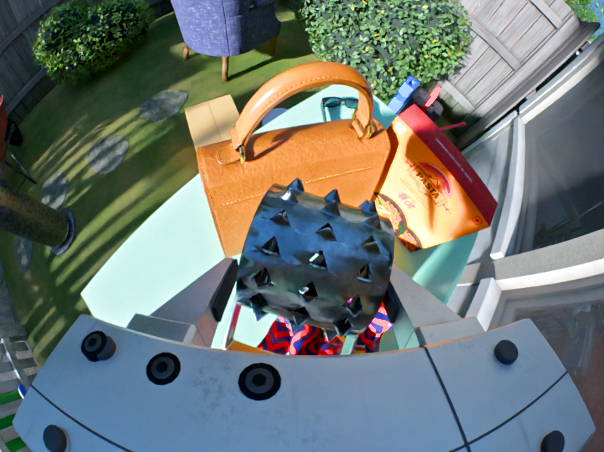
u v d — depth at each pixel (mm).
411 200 362
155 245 362
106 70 1328
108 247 1005
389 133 307
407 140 290
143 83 1353
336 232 84
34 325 681
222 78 1451
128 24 1044
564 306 240
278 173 240
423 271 454
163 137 1260
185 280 358
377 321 301
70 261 909
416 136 274
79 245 953
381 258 81
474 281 552
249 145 230
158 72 1410
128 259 342
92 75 1285
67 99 1165
